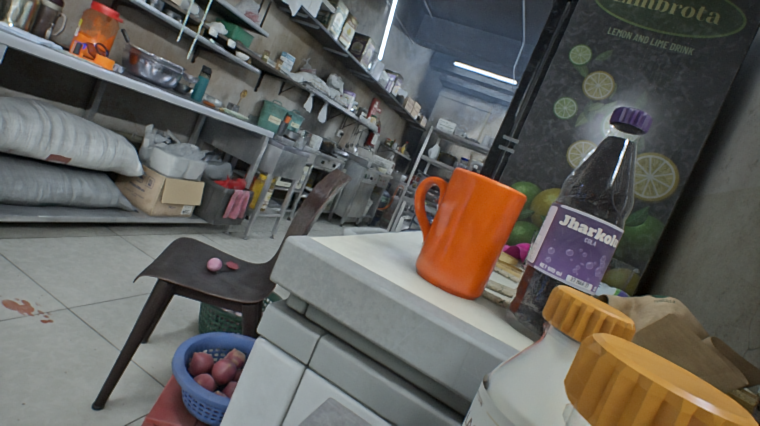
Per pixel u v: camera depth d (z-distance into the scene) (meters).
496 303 0.463
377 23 5.124
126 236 2.269
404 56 6.240
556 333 0.172
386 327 0.324
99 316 1.514
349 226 5.467
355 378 0.330
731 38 1.306
